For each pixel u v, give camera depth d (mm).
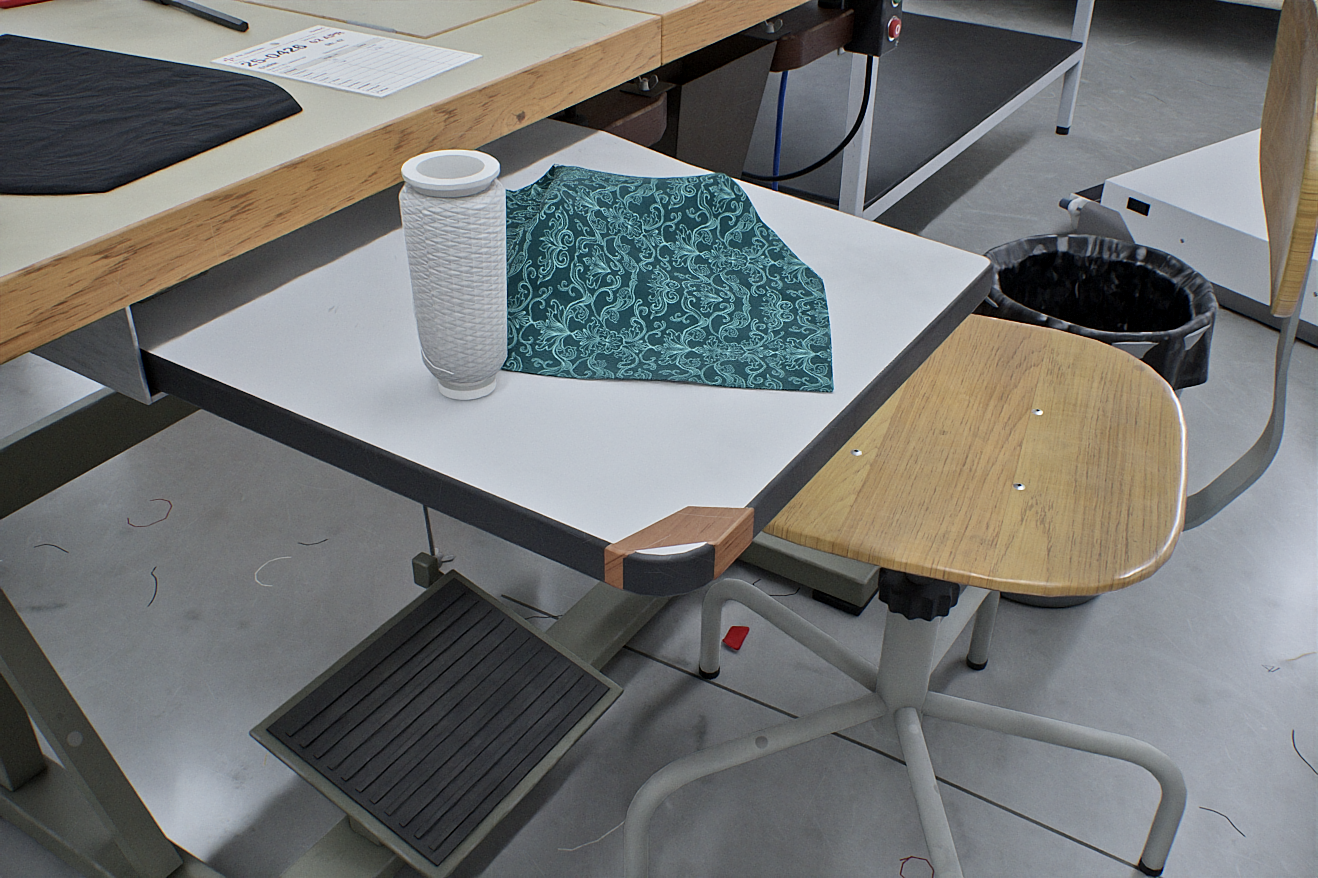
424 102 779
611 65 925
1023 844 1279
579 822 1295
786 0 1123
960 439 1048
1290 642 1540
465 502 571
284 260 761
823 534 913
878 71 2717
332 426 606
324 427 607
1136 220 2383
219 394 641
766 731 1176
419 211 566
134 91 785
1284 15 949
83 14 947
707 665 1463
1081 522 944
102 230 612
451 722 1262
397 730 1238
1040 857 1265
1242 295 2256
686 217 758
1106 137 3070
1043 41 2946
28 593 1580
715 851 1267
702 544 534
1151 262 1513
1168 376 1358
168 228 637
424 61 846
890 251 785
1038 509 959
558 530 545
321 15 949
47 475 1239
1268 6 3515
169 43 883
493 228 579
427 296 592
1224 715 1435
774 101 2532
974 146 2996
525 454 589
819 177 2189
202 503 1747
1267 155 970
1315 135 687
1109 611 1586
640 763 1364
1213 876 1247
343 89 795
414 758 1220
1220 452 1897
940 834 1080
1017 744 1394
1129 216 2393
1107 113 3224
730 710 1433
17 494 1216
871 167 2234
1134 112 3236
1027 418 1074
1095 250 1544
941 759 1375
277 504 1748
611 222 729
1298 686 1476
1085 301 1569
